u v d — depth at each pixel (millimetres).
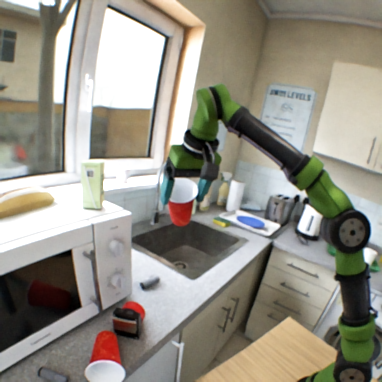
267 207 1553
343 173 1482
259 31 1279
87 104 734
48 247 355
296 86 1410
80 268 440
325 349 731
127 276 592
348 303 371
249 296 1559
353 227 318
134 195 1048
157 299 661
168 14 789
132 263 802
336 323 1308
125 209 1032
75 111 721
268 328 1558
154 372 632
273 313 1496
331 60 1216
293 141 1580
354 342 379
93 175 455
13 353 331
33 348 375
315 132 1479
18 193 384
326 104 1132
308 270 1278
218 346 1333
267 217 1569
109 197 919
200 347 1000
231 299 1146
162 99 1058
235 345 1673
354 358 377
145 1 670
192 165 396
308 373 628
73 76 637
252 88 1572
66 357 410
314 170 311
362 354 371
